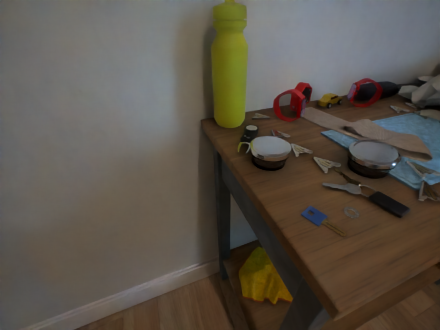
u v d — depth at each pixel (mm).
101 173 510
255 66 502
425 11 597
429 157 340
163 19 386
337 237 234
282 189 301
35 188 472
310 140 418
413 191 293
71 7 334
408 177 312
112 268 720
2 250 528
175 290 925
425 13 601
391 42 615
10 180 443
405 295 734
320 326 309
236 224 848
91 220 577
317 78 589
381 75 676
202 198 690
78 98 406
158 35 397
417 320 820
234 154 380
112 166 511
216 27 365
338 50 563
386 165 288
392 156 299
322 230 242
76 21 345
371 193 291
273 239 353
